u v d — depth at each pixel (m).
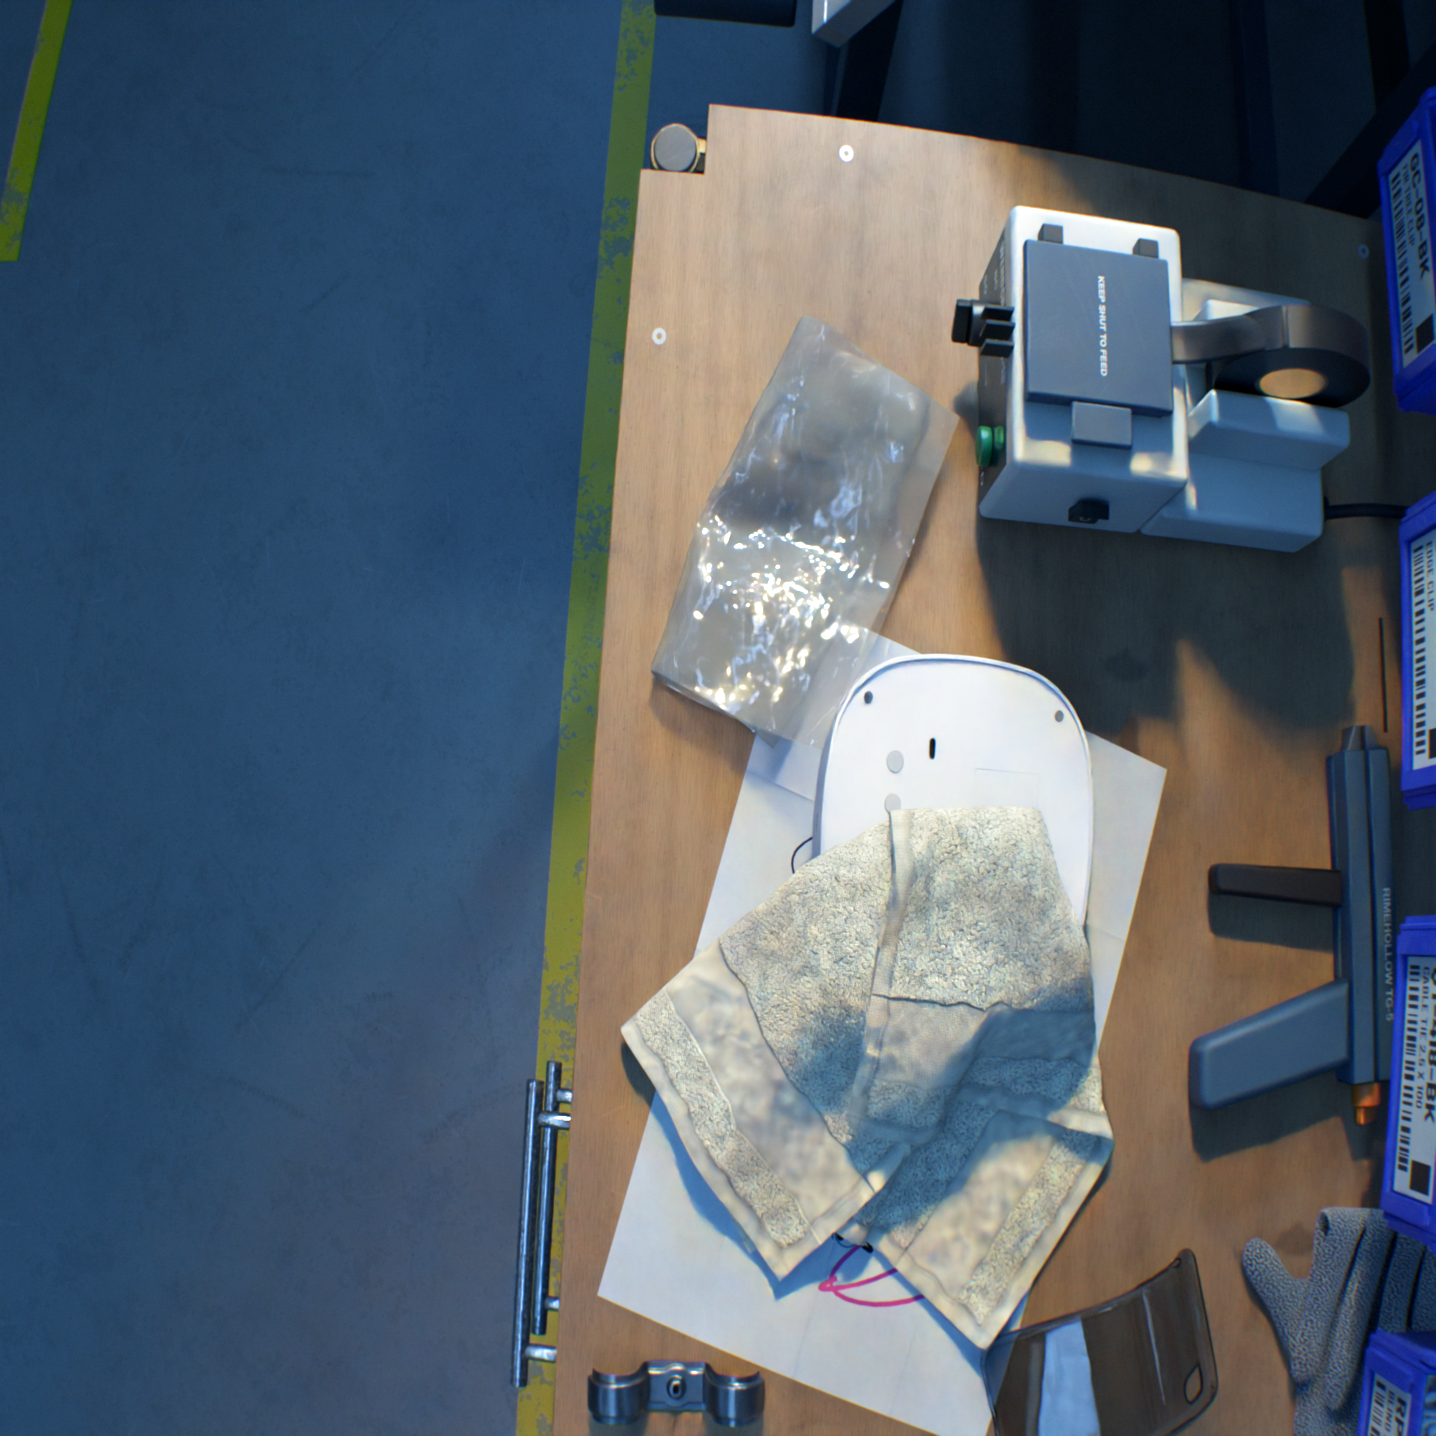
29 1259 1.511
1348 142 1.665
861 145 0.749
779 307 0.738
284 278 1.640
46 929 1.555
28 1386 1.493
